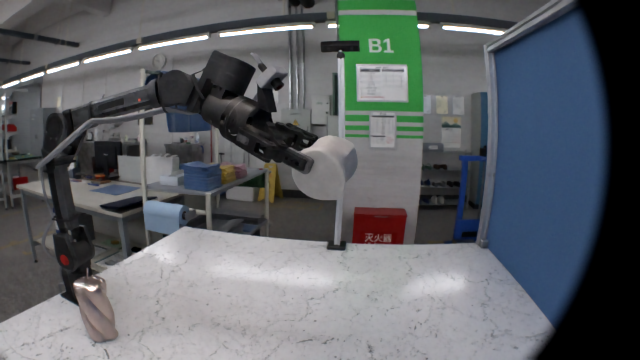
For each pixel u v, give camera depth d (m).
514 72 0.663
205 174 1.501
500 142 0.789
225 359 0.447
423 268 0.759
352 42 0.916
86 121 0.508
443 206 4.244
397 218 2.204
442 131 4.419
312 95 5.076
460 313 0.505
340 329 0.533
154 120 6.119
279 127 0.469
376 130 2.518
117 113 0.522
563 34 0.383
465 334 0.428
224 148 5.639
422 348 0.425
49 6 5.996
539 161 0.538
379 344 0.465
